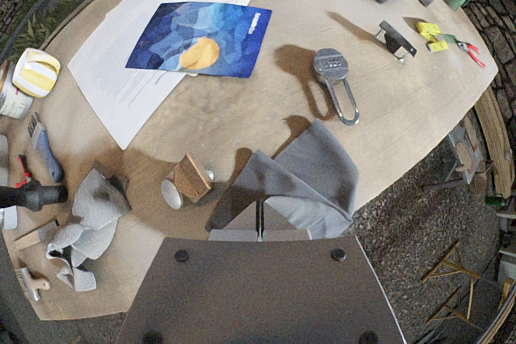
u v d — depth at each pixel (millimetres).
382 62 243
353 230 1005
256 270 65
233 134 238
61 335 923
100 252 210
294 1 252
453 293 940
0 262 968
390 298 960
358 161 234
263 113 239
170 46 243
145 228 231
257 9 249
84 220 178
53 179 221
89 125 242
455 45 248
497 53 656
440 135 235
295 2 251
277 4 251
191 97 242
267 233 96
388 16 250
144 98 240
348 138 236
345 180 219
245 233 96
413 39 247
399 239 998
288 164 232
